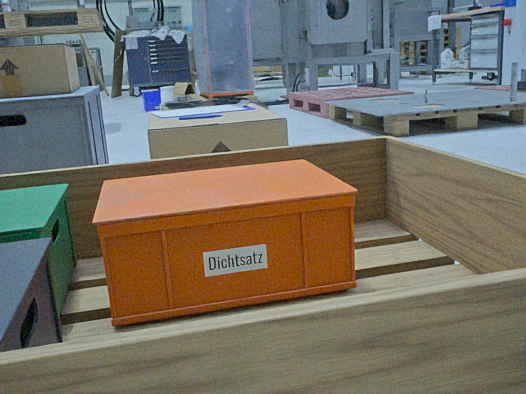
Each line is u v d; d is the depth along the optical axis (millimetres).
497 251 892
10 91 1488
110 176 1139
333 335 441
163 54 9258
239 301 875
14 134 1427
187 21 15281
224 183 984
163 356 412
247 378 432
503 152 2711
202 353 418
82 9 4219
